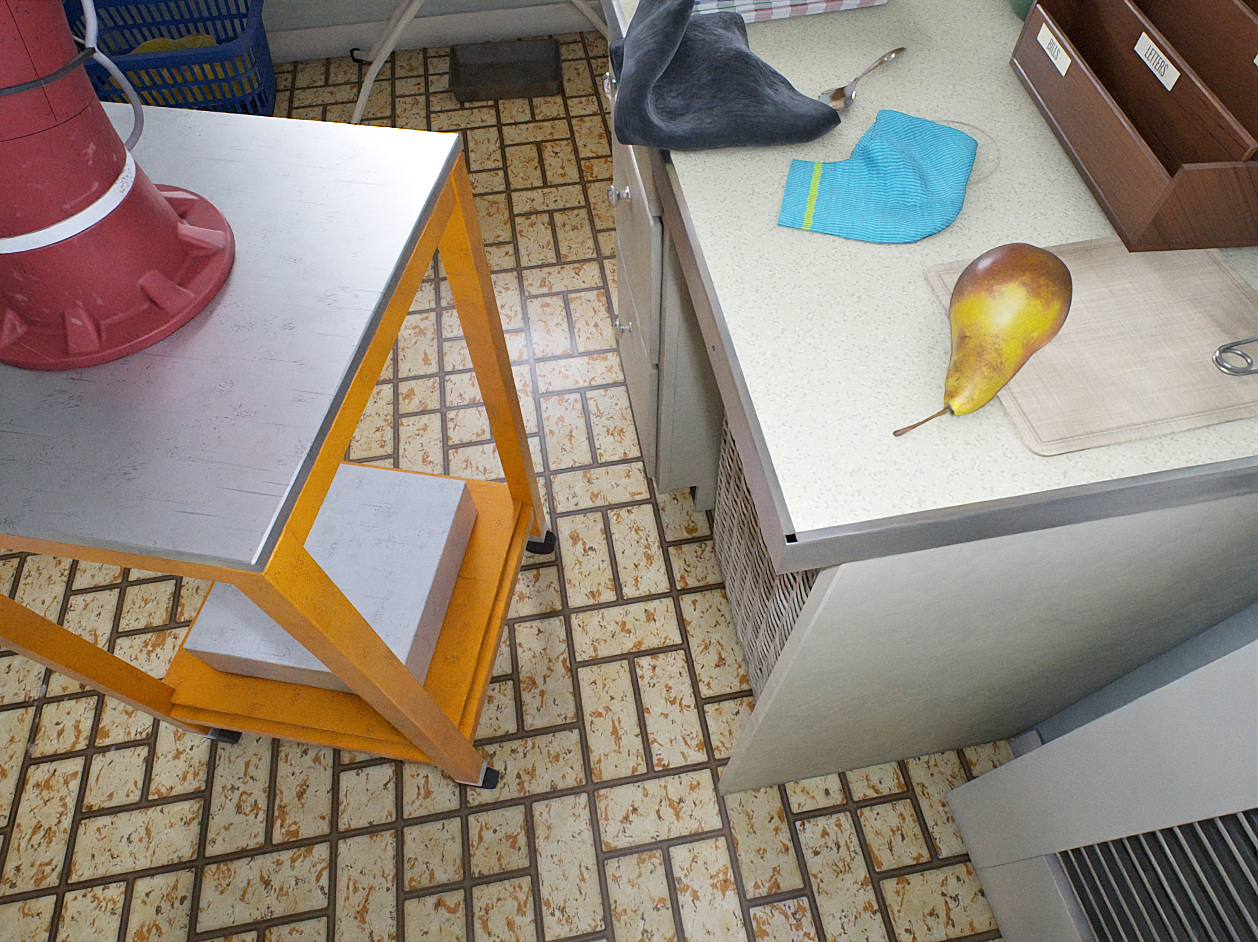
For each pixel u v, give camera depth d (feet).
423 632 3.443
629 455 5.100
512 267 6.099
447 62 7.749
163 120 2.409
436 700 3.504
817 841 3.818
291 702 3.503
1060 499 1.444
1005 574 1.767
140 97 6.712
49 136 1.570
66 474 1.681
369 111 7.290
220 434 1.738
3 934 3.624
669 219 2.050
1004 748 4.055
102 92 6.485
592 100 7.362
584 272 6.062
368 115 7.254
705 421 4.014
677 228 1.965
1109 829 2.626
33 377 1.835
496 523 4.008
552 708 4.188
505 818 3.886
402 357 5.588
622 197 3.444
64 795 3.961
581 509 4.875
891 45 2.322
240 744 4.095
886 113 2.045
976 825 3.600
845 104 2.138
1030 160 2.009
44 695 4.247
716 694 4.224
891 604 1.802
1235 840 2.159
